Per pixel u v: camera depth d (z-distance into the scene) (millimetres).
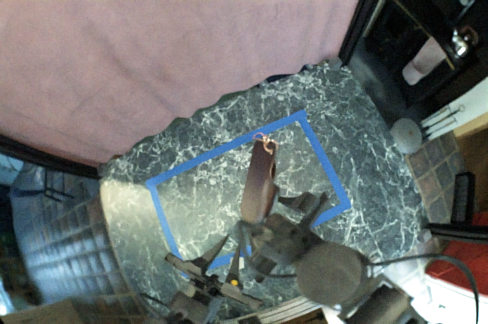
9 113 141
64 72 226
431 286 1197
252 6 383
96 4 173
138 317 1118
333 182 628
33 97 193
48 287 966
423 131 1405
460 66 867
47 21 114
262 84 1654
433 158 1514
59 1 108
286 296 536
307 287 149
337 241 582
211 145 655
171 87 504
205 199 612
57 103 273
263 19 444
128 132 574
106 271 1218
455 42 827
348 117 683
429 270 1221
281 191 621
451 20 918
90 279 1163
